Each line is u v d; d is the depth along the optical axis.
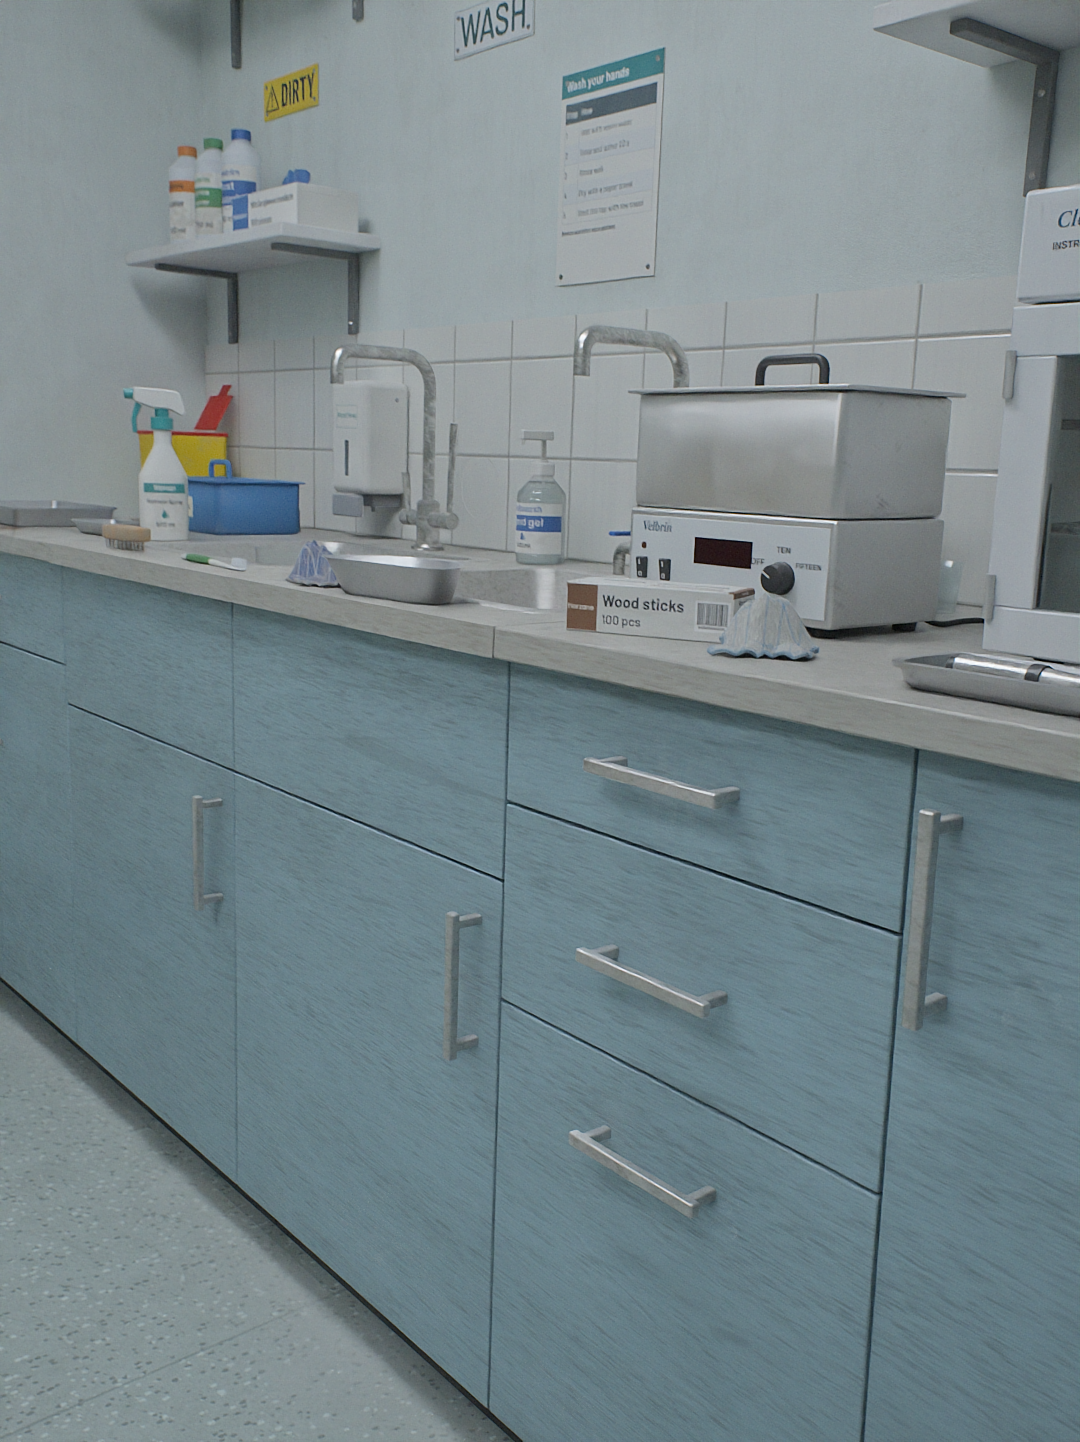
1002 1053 0.920
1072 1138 0.888
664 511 1.374
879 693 0.963
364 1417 1.540
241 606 1.684
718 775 1.094
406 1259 1.533
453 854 1.388
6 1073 2.338
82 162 2.723
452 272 2.269
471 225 2.219
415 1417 1.542
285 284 2.678
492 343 2.194
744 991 1.096
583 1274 1.291
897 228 1.612
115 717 2.016
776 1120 1.083
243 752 1.718
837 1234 1.047
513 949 1.326
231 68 2.752
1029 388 1.050
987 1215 0.943
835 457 1.208
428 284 2.323
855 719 0.961
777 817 1.051
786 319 1.739
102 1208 1.938
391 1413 1.547
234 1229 1.894
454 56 2.206
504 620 1.316
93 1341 1.656
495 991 1.355
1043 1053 0.897
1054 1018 0.888
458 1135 1.430
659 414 1.366
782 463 1.253
